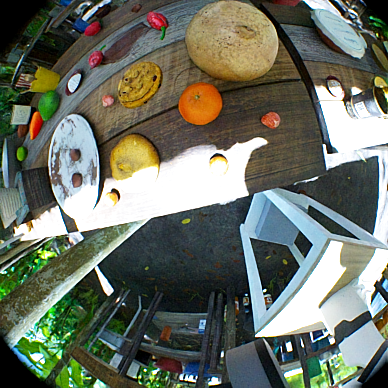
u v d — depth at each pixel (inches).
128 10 4.86
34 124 7.18
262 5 6.48
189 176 7.71
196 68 6.25
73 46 6.05
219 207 43.28
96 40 5.94
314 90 9.11
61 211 10.42
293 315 10.36
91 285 67.10
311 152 6.43
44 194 8.69
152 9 4.91
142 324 38.45
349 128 9.01
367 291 6.65
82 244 11.10
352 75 7.00
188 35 3.67
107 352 54.08
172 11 4.98
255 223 36.65
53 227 11.58
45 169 9.05
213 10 2.54
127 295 60.48
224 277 49.35
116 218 9.14
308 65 8.26
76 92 7.37
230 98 6.46
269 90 6.03
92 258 11.16
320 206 27.06
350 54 4.96
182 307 57.79
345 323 5.51
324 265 8.59
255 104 6.35
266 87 6.01
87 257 10.60
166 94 6.83
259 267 46.38
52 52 22.18
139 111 7.24
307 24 6.19
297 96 5.82
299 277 10.46
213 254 47.44
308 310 10.01
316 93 9.06
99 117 7.63
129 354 25.53
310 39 7.02
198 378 17.49
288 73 5.54
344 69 7.11
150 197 8.33
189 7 4.77
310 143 6.33
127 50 6.18
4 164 9.11
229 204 42.64
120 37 5.87
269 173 7.07
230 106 6.57
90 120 7.77
